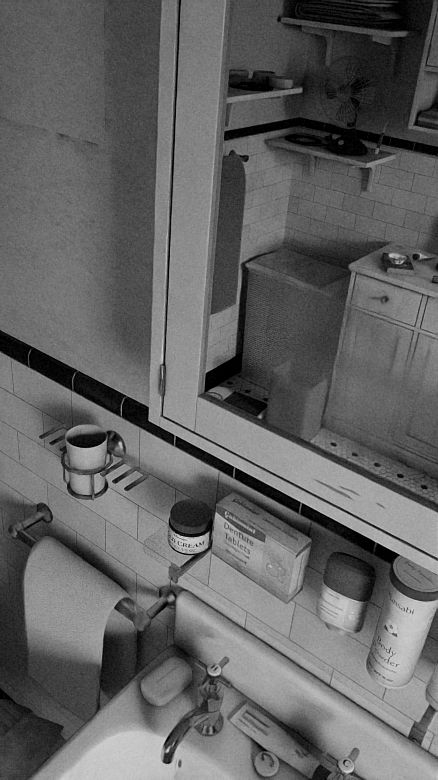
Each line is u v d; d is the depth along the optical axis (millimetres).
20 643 1681
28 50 929
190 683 1148
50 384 1190
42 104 951
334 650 998
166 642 1270
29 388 1236
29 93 958
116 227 951
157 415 848
